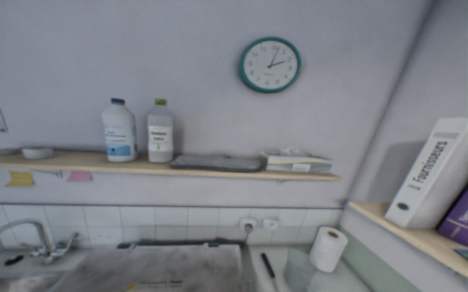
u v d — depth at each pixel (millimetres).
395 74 587
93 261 490
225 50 509
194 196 685
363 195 688
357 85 588
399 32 540
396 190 568
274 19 494
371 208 403
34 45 460
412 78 554
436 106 486
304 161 502
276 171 497
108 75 502
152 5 454
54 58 475
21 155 455
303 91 577
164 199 675
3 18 434
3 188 594
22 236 658
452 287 419
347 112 620
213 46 503
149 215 682
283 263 708
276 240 806
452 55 463
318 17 503
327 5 494
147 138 581
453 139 268
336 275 668
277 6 483
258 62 508
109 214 662
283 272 663
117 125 429
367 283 634
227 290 436
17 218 628
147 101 539
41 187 606
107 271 462
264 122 602
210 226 734
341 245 629
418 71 540
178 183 656
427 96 509
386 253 579
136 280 443
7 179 584
